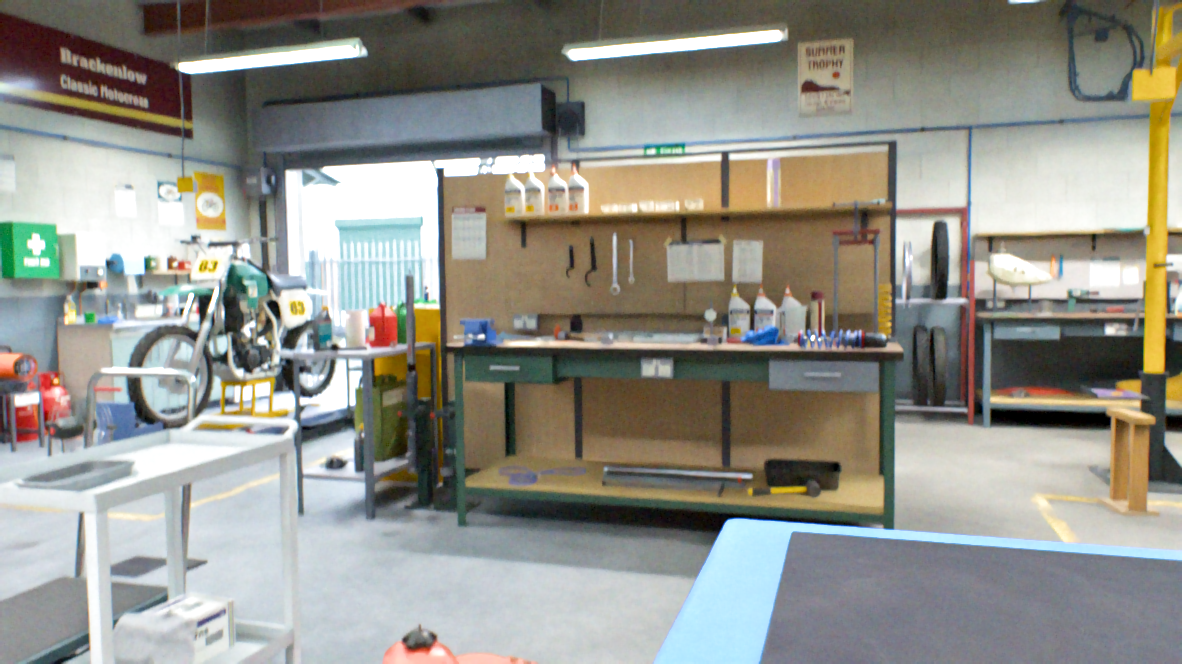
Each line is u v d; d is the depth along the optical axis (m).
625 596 3.176
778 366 3.597
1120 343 6.815
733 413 4.362
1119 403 6.275
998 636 0.182
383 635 2.854
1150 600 0.201
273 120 8.581
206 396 5.687
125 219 7.630
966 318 7.142
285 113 8.535
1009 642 0.179
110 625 1.695
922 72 7.135
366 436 4.201
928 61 7.117
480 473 4.269
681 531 3.976
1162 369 4.731
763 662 0.171
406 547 3.788
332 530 4.060
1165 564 0.226
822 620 0.192
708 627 0.196
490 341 4.032
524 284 4.621
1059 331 6.321
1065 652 0.174
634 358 3.829
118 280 7.560
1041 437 6.129
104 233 7.417
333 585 3.328
